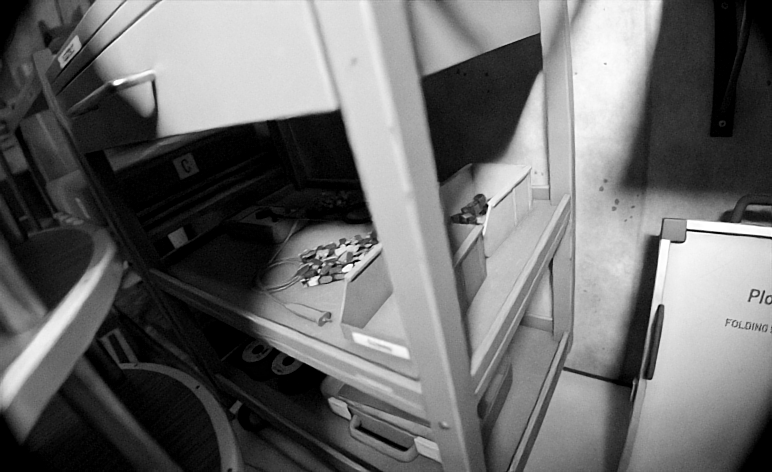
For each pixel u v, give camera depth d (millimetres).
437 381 287
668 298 474
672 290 471
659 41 462
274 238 693
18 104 851
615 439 672
